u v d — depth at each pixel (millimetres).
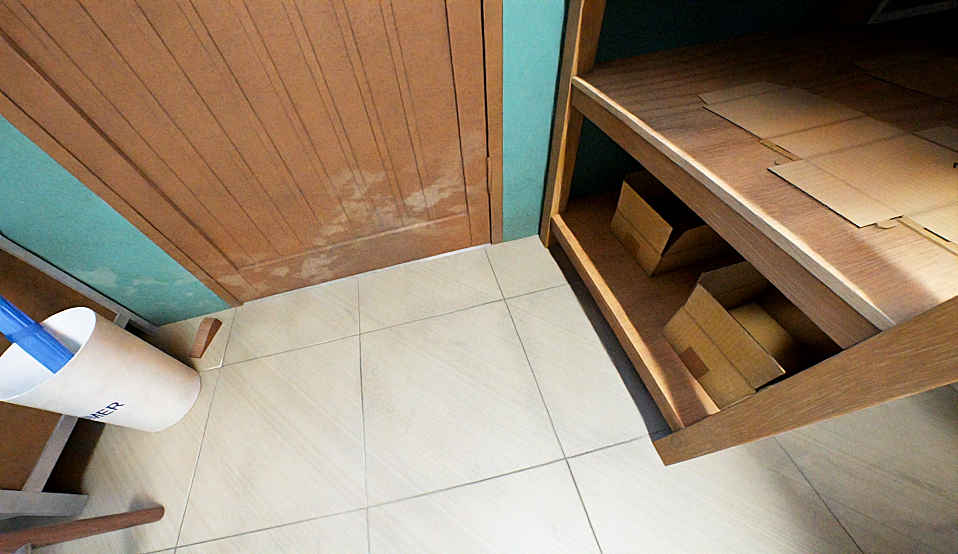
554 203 796
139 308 868
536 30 544
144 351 657
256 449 675
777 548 466
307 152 645
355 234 842
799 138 361
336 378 759
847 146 341
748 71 492
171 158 597
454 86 600
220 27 465
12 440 562
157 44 461
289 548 556
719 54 548
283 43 499
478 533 536
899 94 399
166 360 712
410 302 873
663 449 550
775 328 553
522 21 529
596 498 544
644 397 638
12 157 520
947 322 188
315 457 650
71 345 641
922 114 365
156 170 608
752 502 507
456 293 871
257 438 690
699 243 601
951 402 547
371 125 630
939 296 222
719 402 485
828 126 369
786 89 437
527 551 512
